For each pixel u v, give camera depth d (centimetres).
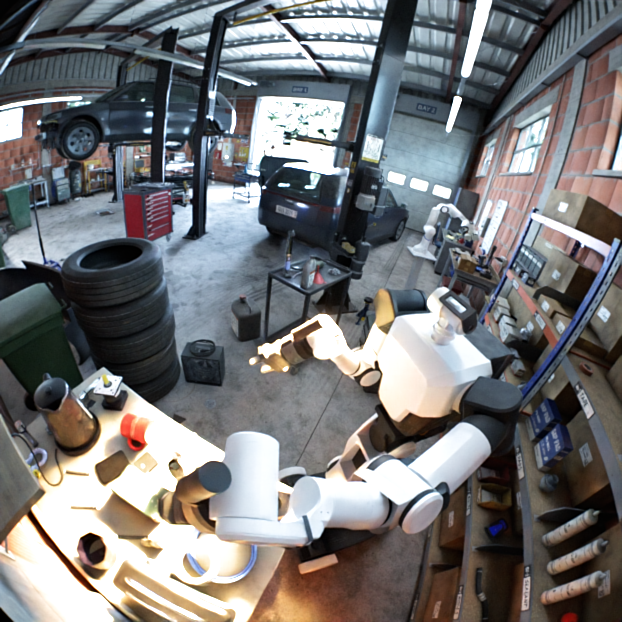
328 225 393.6
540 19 191.6
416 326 65.8
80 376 131.0
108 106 321.9
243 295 250.2
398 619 85.1
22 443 49.5
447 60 452.3
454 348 60.4
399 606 91.7
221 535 19.8
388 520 32.9
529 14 194.8
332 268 230.7
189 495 22.5
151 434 72.7
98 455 60.3
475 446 41.1
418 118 705.9
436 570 102.0
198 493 21.3
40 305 98.6
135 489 52.6
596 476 60.1
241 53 609.0
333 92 726.3
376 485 35.7
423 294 82.1
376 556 116.9
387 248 606.5
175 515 29.2
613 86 90.6
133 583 27.5
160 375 170.3
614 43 67.5
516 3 178.2
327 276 214.9
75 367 125.4
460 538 102.5
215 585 42.8
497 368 64.7
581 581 29.6
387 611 89.2
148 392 161.6
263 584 46.1
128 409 77.5
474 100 596.0
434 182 775.5
